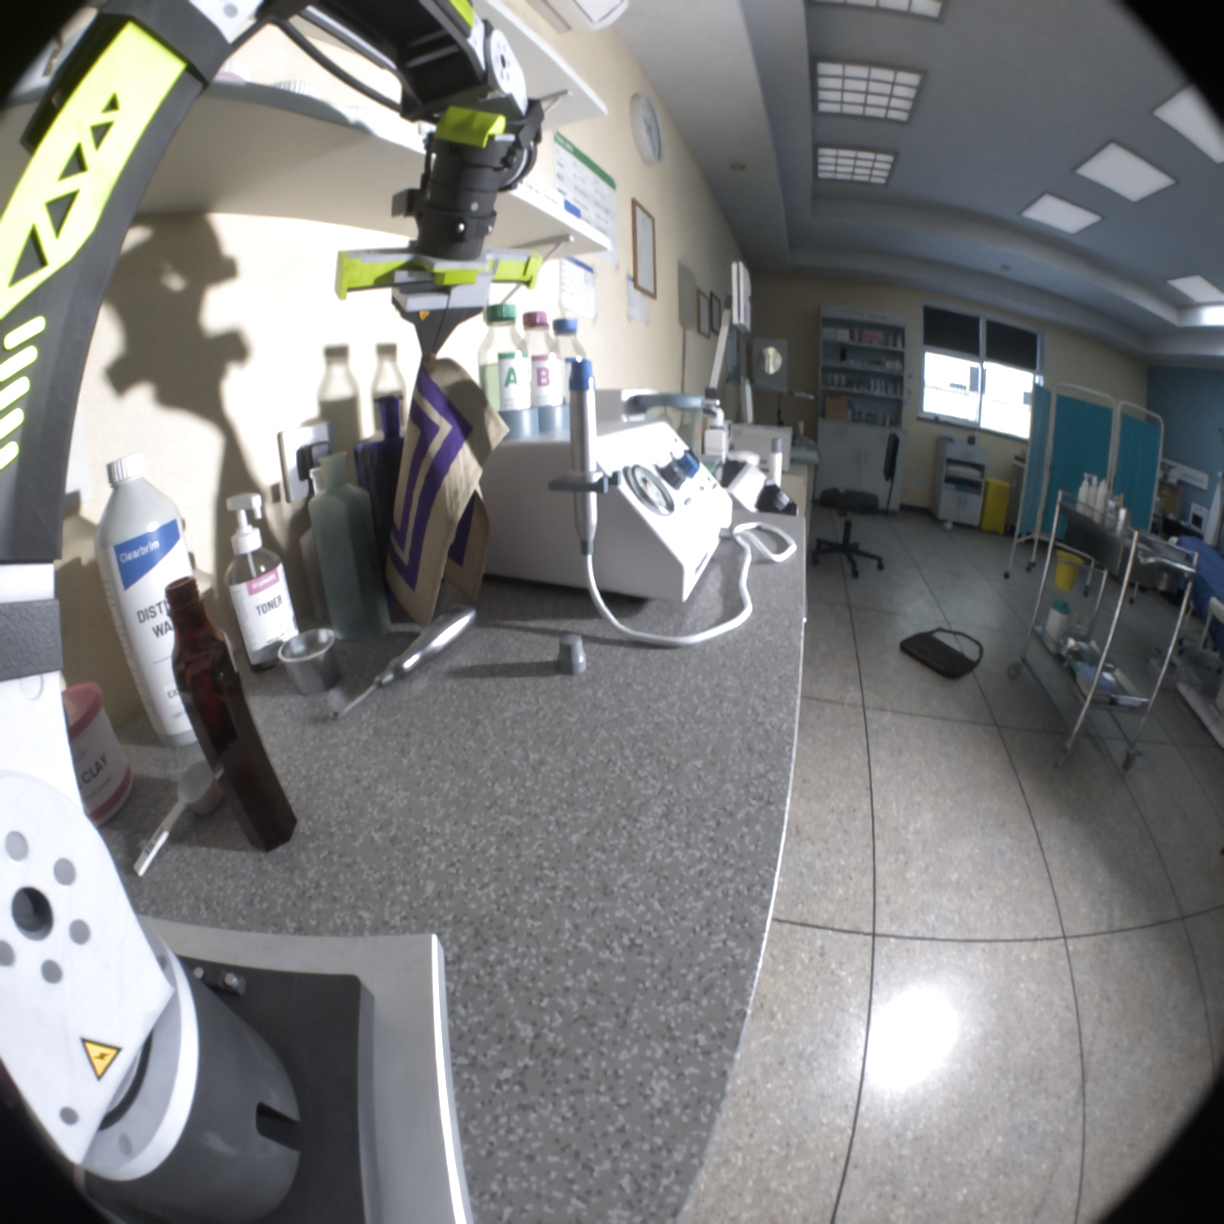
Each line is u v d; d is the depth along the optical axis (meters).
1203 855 0.523
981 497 4.084
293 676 0.362
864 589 2.831
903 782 1.361
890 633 2.296
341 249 0.480
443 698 0.374
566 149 0.911
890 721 1.658
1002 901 0.858
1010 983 0.640
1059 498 1.438
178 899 0.168
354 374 0.564
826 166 2.396
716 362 1.927
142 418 0.299
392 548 0.464
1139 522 2.200
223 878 0.192
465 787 0.286
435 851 0.239
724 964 0.177
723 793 0.278
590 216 1.093
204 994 0.078
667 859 0.236
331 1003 0.125
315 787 0.274
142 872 0.171
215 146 0.188
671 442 0.692
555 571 0.540
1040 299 2.918
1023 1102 0.353
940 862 1.045
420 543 0.428
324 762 0.297
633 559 0.496
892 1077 0.564
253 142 0.212
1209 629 1.069
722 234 2.866
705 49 1.041
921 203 2.520
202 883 0.184
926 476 4.624
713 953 0.183
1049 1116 0.278
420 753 0.313
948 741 1.499
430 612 0.453
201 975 0.109
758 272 4.550
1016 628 2.241
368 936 0.184
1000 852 1.004
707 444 1.625
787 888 1.084
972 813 1.171
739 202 2.637
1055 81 0.539
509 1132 0.109
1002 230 2.345
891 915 0.940
